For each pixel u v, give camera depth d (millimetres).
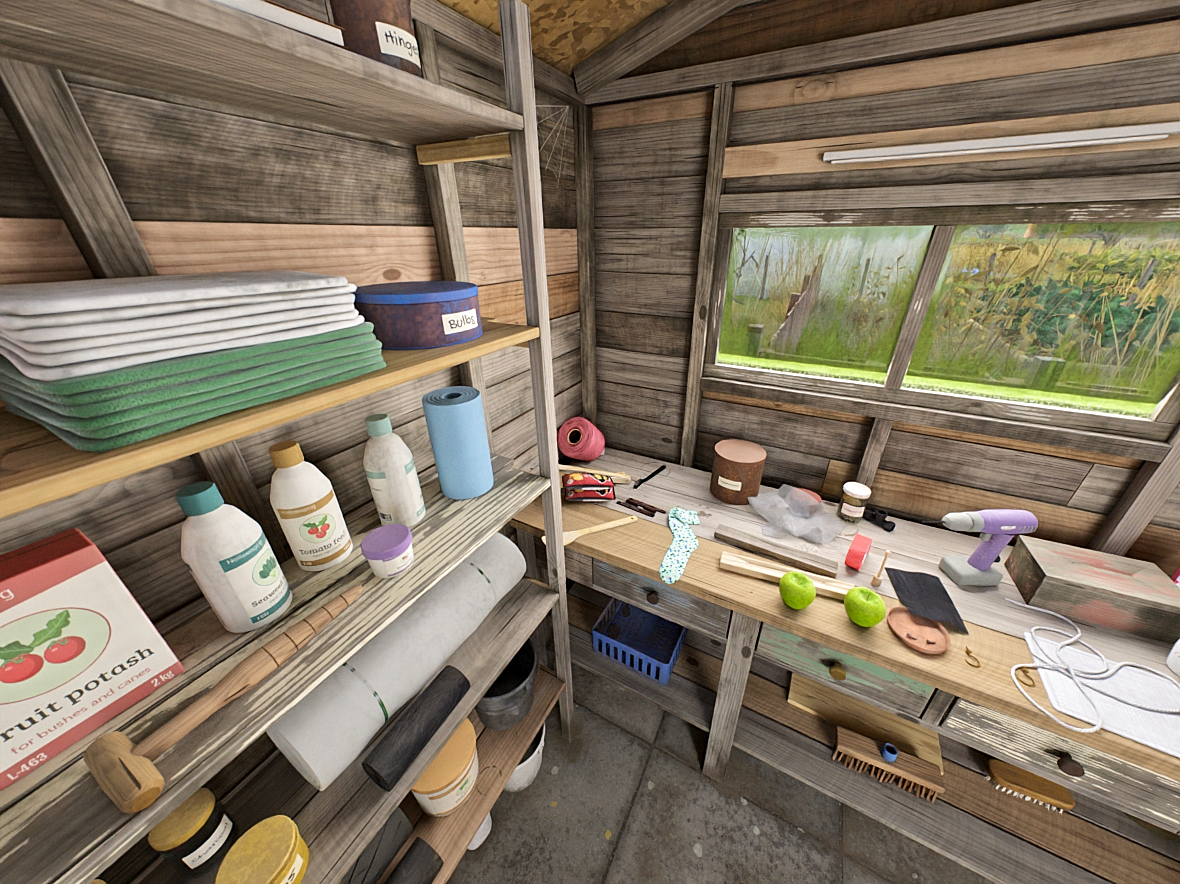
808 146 1033
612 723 1546
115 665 491
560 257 1361
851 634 914
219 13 346
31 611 427
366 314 641
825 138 1013
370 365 545
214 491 545
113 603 478
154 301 368
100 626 473
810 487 1433
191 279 467
